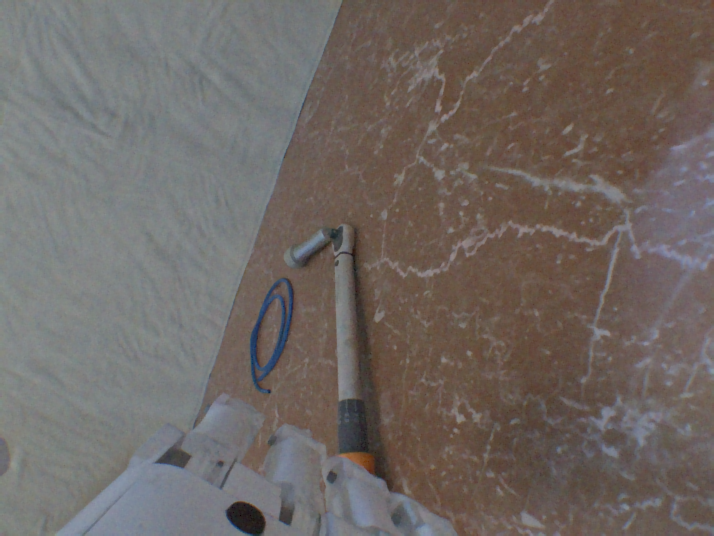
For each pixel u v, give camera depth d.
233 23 0.568
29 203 0.535
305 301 0.419
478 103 0.254
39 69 0.496
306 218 0.483
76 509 0.700
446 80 0.294
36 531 0.686
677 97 0.145
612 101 0.170
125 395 0.673
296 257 0.430
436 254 0.254
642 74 0.160
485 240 0.220
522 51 0.229
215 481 0.065
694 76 0.140
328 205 0.432
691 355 0.123
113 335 0.636
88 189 0.562
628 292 0.146
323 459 0.109
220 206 0.646
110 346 0.640
